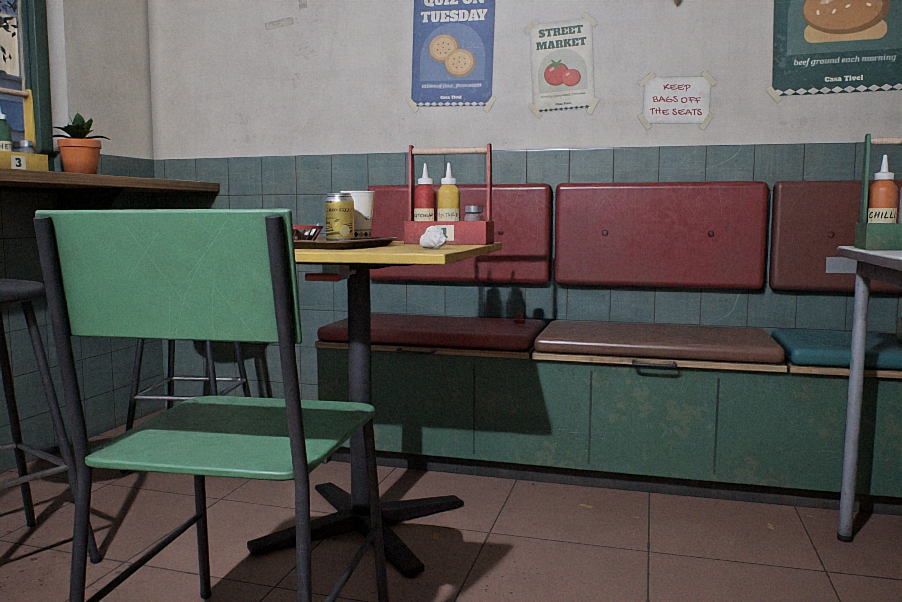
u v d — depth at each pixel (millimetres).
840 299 2291
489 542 1800
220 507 2013
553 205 2510
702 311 2412
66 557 1710
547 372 2113
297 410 1010
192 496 2091
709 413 1999
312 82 2706
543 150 2498
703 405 2001
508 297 2590
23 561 1687
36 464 2351
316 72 2697
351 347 1810
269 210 952
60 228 1012
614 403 2069
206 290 998
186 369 3002
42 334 2414
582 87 2436
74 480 1650
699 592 1554
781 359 1916
